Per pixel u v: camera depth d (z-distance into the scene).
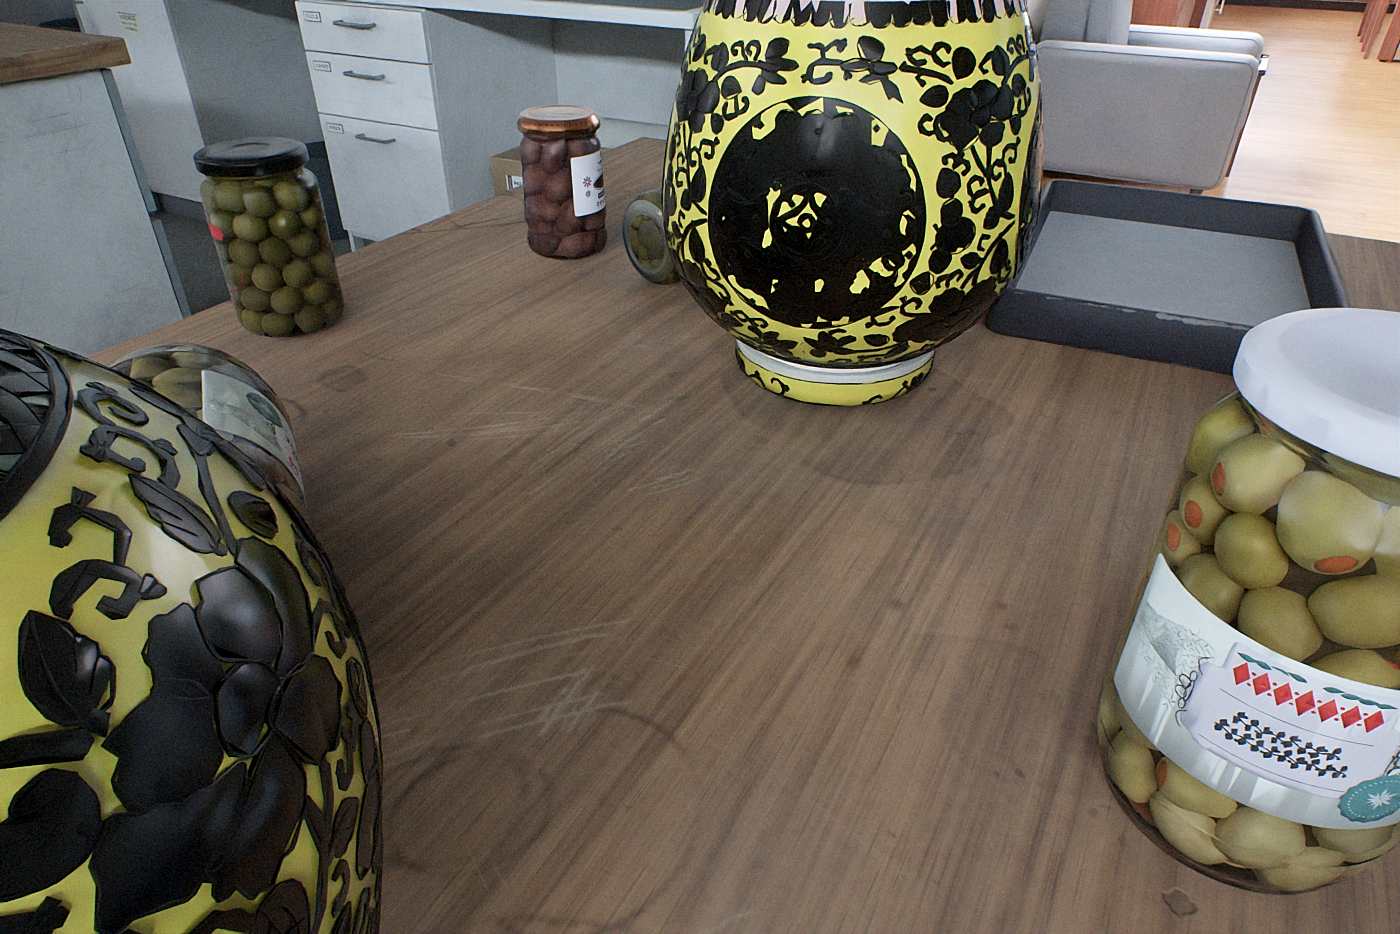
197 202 3.479
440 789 0.317
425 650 0.374
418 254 0.763
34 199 1.461
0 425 0.139
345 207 3.008
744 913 0.280
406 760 0.328
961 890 0.286
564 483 0.477
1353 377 0.224
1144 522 0.450
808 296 0.454
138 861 0.120
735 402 0.551
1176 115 3.354
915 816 0.309
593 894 0.285
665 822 0.307
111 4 3.084
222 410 0.368
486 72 2.763
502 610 0.394
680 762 0.327
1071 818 0.308
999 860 0.295
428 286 0.704
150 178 3.454
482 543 0.434
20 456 0.138
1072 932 0.275
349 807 0.165
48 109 1.444
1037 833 0.304
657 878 0.289
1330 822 0.252
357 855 0.170
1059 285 0.691
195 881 0.127
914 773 0.324
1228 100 3.255
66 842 0.114
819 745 0.334
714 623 0.388
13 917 0.108
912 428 0.526
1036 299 0.606
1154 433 0.522
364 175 2.893
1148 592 0.276
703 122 0.453
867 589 0.407
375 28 2.588
